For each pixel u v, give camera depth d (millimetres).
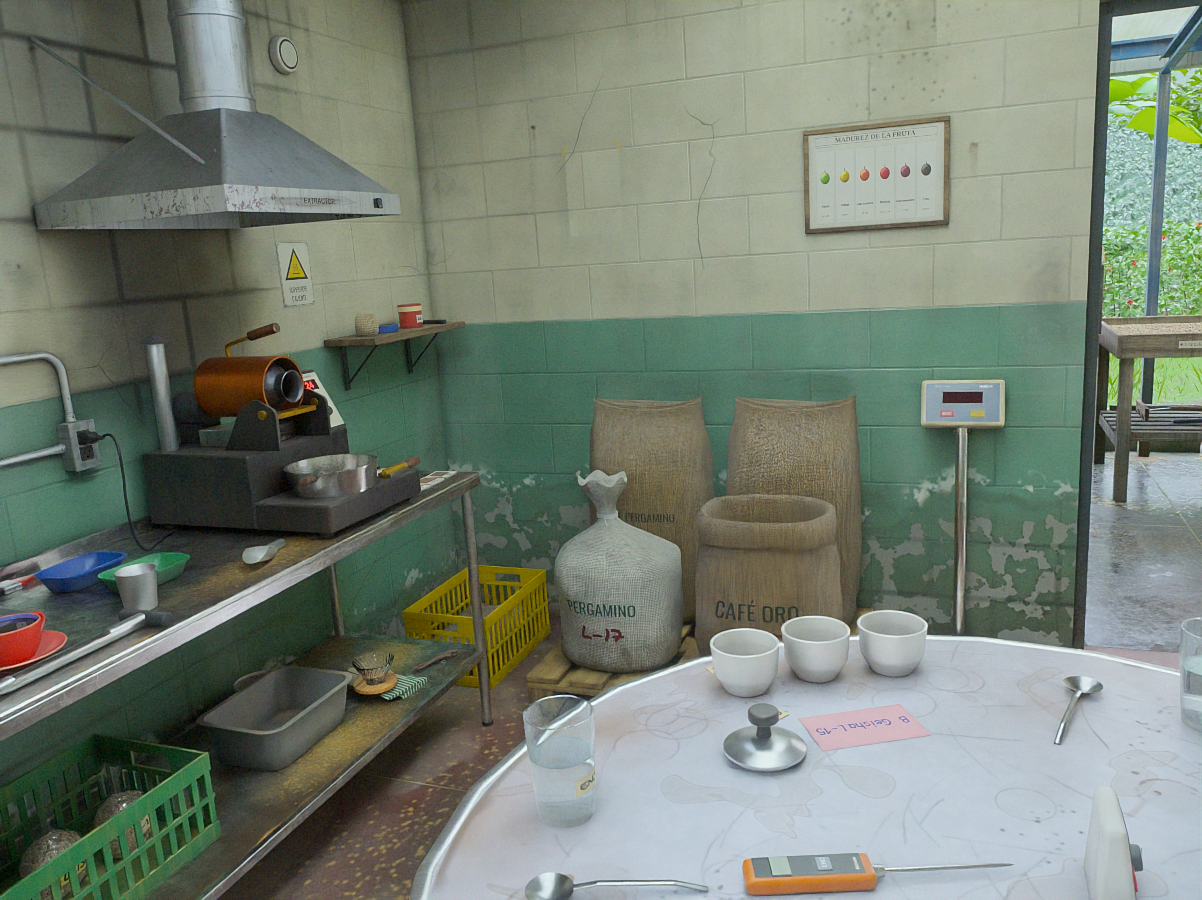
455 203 3589
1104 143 2867
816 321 3202
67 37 2197
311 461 2429
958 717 1078
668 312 3381
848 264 3125
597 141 3339
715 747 1048
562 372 3581
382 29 3380
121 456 2169
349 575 3244
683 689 1190
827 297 3172
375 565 3388
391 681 2624
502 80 3416
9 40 2064
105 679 1597
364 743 2386
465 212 3582
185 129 2139
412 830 2447
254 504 2264
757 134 3139
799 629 1232
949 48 2883
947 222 2975
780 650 1284
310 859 2354
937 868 813
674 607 2924
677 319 3375
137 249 2392
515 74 3394
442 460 3816
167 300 2484
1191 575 3814
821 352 3219
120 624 1695
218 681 2676
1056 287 2919
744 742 1017
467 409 3765
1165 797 906
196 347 2581
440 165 3577
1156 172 5392
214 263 2639
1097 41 2743
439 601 3498
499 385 3690
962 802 919
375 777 2711
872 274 3105
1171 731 1020
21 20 2089
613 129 3309
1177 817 875
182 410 2432
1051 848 843
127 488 2374
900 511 3239
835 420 3024
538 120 3400
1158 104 5318
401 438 3534
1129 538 4298
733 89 3136
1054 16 2768
